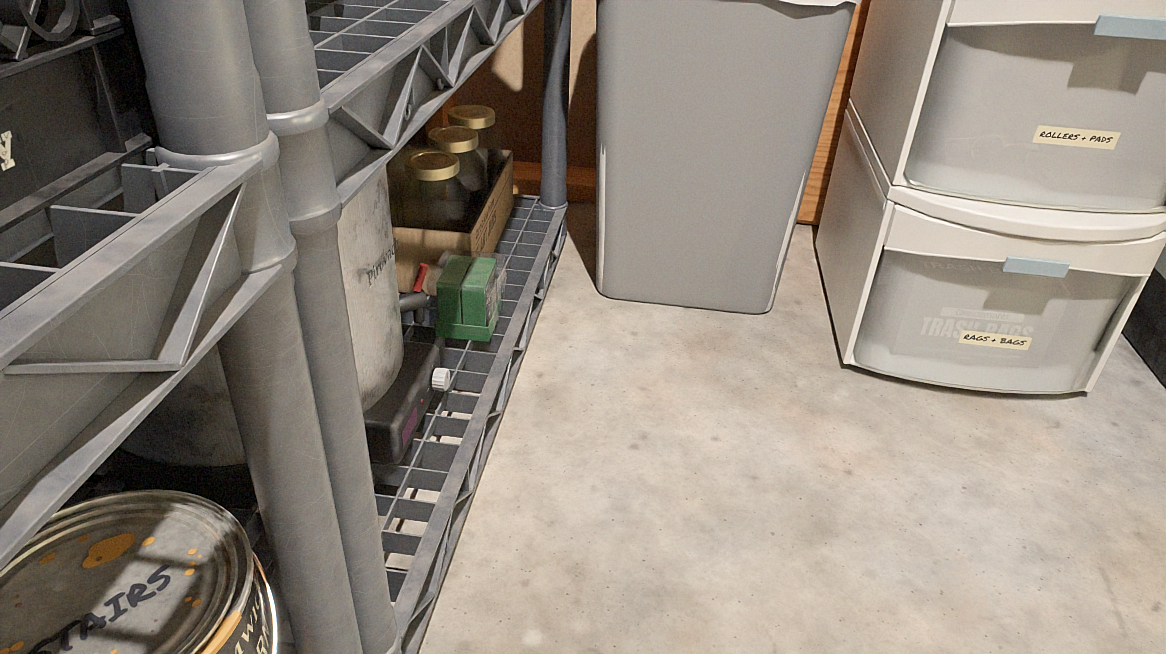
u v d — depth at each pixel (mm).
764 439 970
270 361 391
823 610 763
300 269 422
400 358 839
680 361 1102
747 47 980
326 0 639
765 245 1136
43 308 234
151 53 307
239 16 316
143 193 332
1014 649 734
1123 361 1146
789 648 727
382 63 466
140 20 301
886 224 971
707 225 1131
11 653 409
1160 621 767
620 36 995
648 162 1089
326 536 472
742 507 873
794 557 817
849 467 934
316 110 386
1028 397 1064
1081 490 916
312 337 446
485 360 978
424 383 841
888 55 1030
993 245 905
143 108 343
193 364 304
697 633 736
